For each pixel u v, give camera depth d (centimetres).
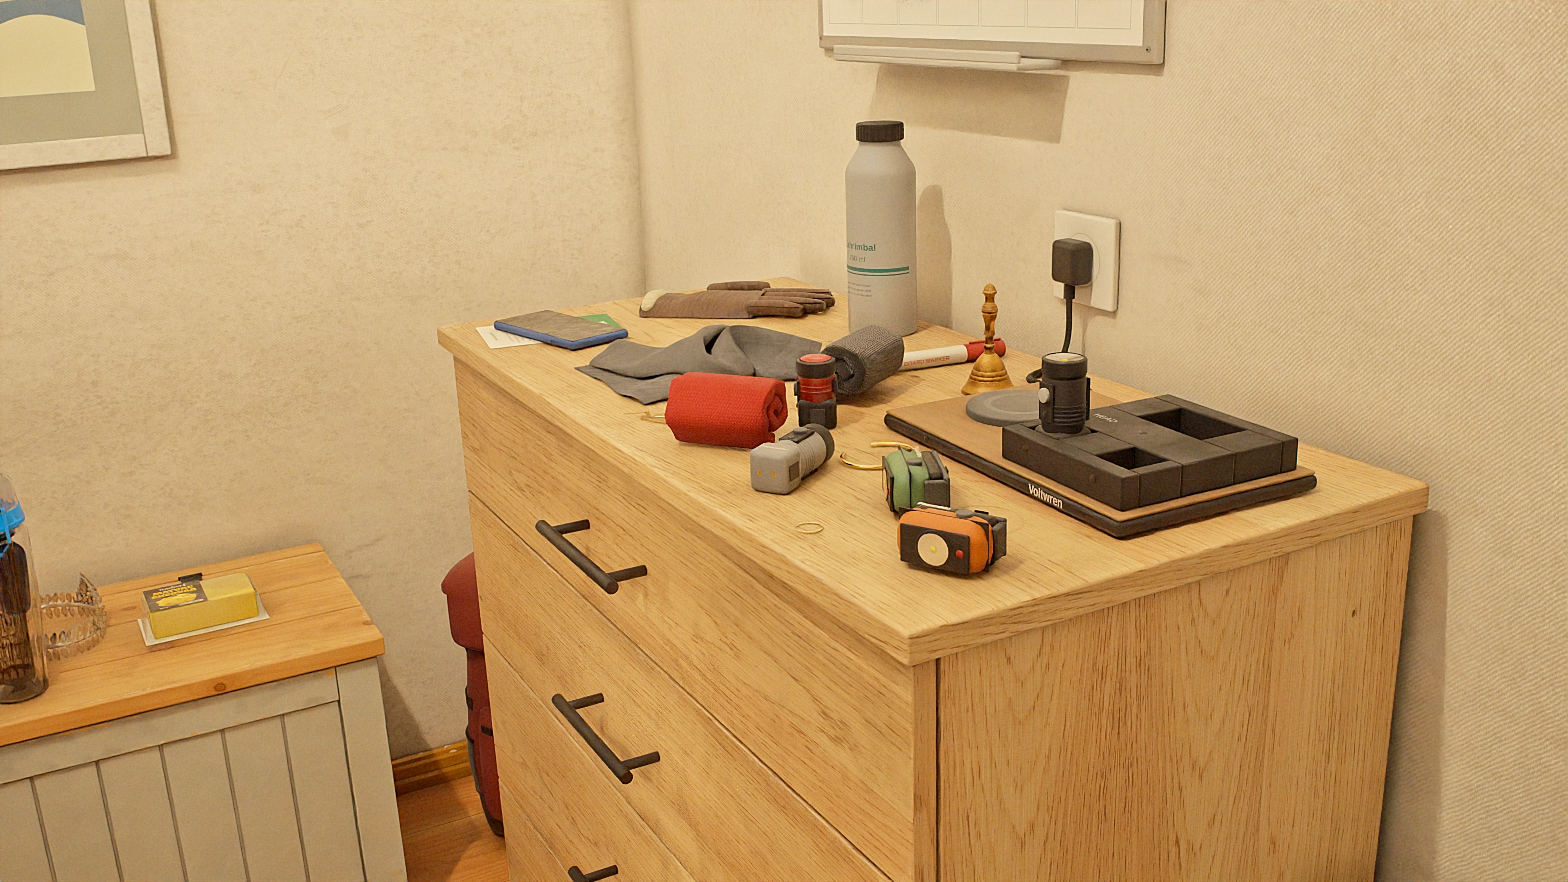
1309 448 110.8
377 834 185.3
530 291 218.8
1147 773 96.9
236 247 196.5
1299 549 97.2
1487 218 97.1
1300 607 100.5
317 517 211.2
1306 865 108.5
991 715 88.4
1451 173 98.9
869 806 92.2
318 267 202.5
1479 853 106.5
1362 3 102.8
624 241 224.3
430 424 216.2
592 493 128.5
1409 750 110.8
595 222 221.2
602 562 129.4
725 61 190.9
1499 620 101.7
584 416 125.6
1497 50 94.2
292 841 180.3
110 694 165.1
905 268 147.0
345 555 214.7
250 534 207.0
